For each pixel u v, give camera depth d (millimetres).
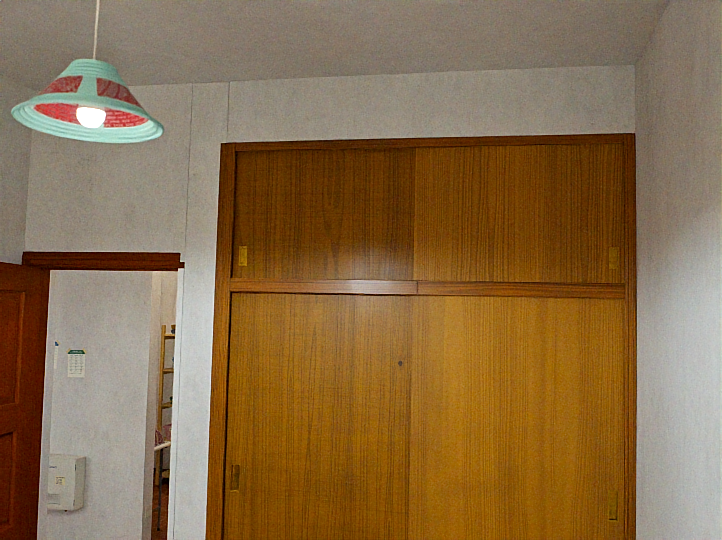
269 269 3499
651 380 2803
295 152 3521
